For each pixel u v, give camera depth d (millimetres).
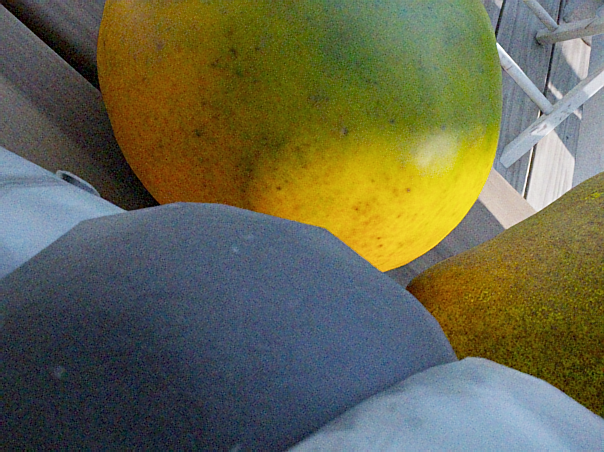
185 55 203
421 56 208
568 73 2440
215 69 202
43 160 226
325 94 202
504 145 2120
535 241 254
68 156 230
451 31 214
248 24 201
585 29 2207
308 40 201
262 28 201
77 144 233
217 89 202
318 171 204
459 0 219
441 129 210
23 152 223
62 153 230
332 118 202
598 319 244
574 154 2288
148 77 208
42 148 227
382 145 206
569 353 246
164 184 217
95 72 248
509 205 331
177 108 205
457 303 251
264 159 204
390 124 205
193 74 203
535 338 246
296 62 201
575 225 254
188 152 208
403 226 216
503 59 2035
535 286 248
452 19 215
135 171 224
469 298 250
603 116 2145
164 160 212
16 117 226
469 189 225
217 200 211
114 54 215
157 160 213
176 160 210
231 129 203
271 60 200
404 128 206
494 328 248
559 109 2051
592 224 253
